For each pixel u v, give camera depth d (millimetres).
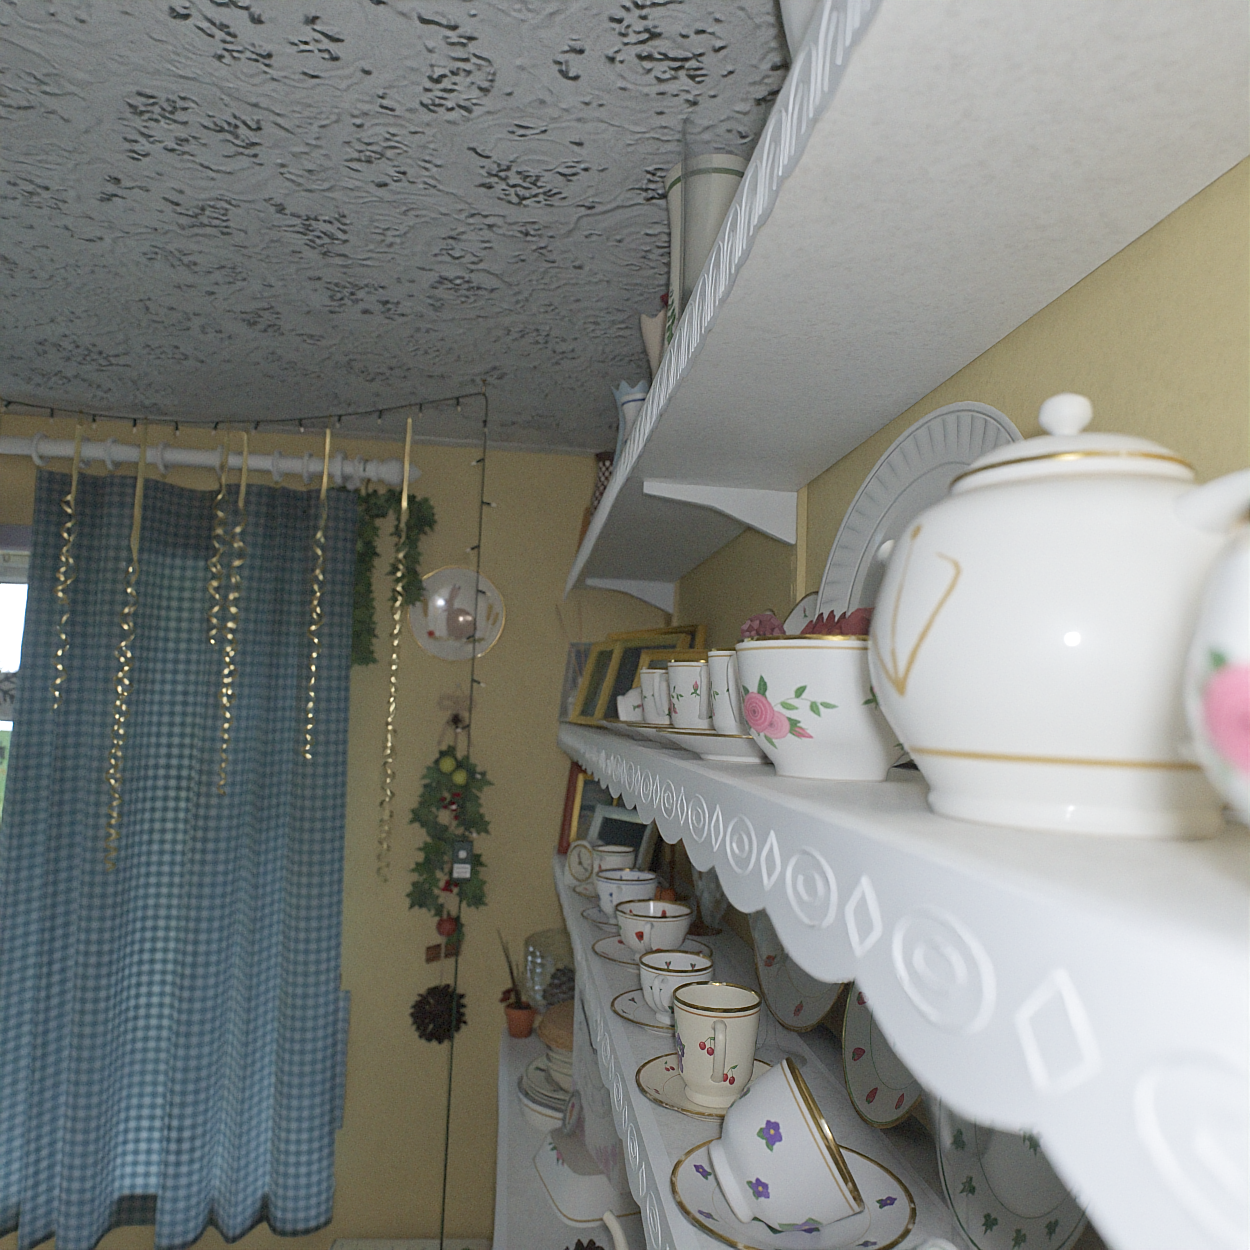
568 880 1498
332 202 1026
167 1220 1663
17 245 1155
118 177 993
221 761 1731
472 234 1084
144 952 1775
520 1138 1404
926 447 713
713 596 1517
